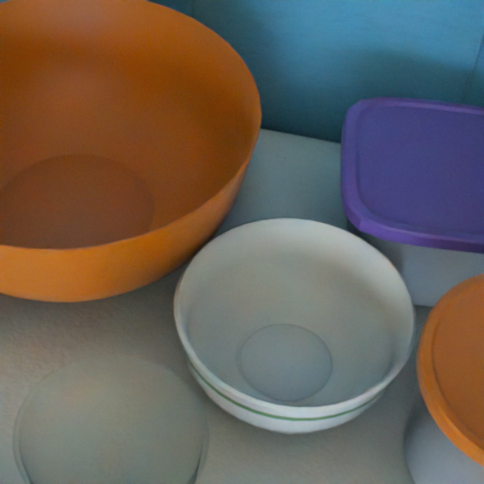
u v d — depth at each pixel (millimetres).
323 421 456
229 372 506
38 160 605
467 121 565
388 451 493
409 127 557
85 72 618
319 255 533
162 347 526
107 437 485
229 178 564
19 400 495
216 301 525
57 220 573
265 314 535
